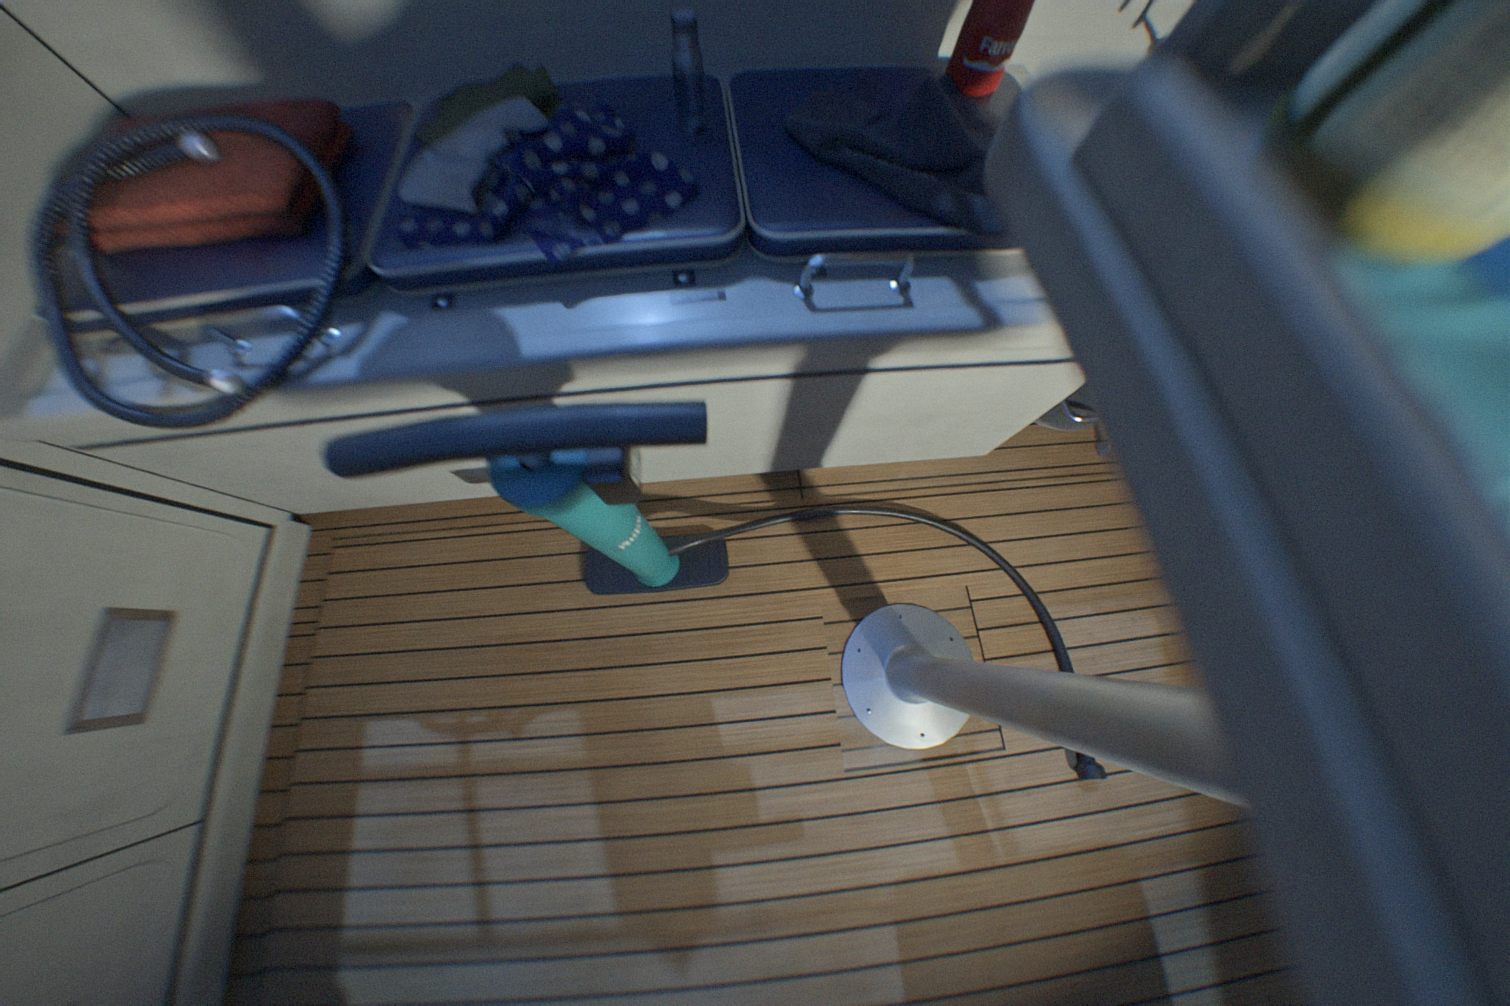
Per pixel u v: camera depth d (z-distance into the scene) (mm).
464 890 599
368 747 663
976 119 446
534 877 606
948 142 395
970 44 427
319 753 659
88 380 363
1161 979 555
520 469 281
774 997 558
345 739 666
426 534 784
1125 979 557
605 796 644
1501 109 60
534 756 662
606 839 624
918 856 615
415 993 555
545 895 599
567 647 718
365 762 655
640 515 478
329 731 670
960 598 749
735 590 750
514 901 596
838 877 607
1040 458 840
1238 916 578
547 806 639
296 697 691
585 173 386
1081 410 731
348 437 247
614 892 601
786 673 705
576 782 650
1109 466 835
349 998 551
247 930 579
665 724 679
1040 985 558
